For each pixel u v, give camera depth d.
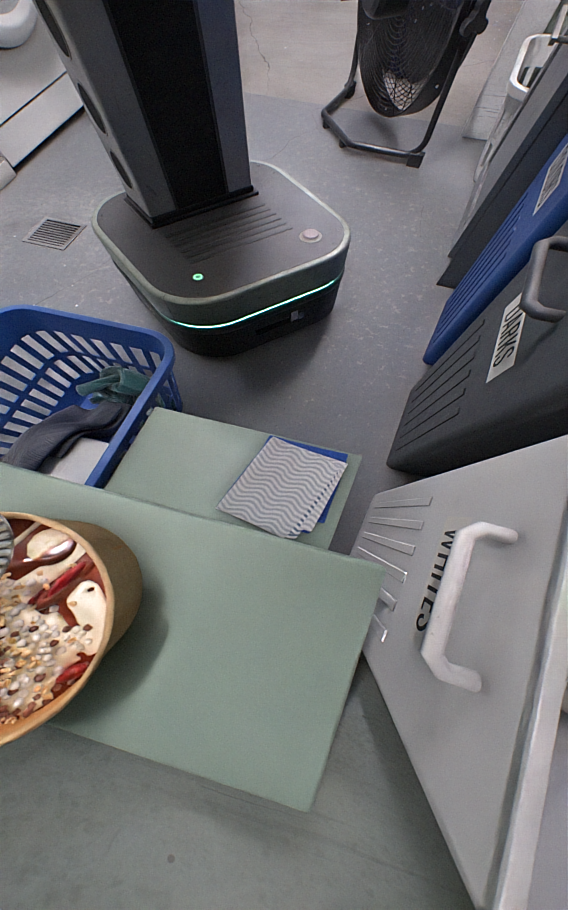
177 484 0.491
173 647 0.207
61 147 1.144
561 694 0.150
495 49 1.355
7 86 0.975
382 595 0.401
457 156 1.124
